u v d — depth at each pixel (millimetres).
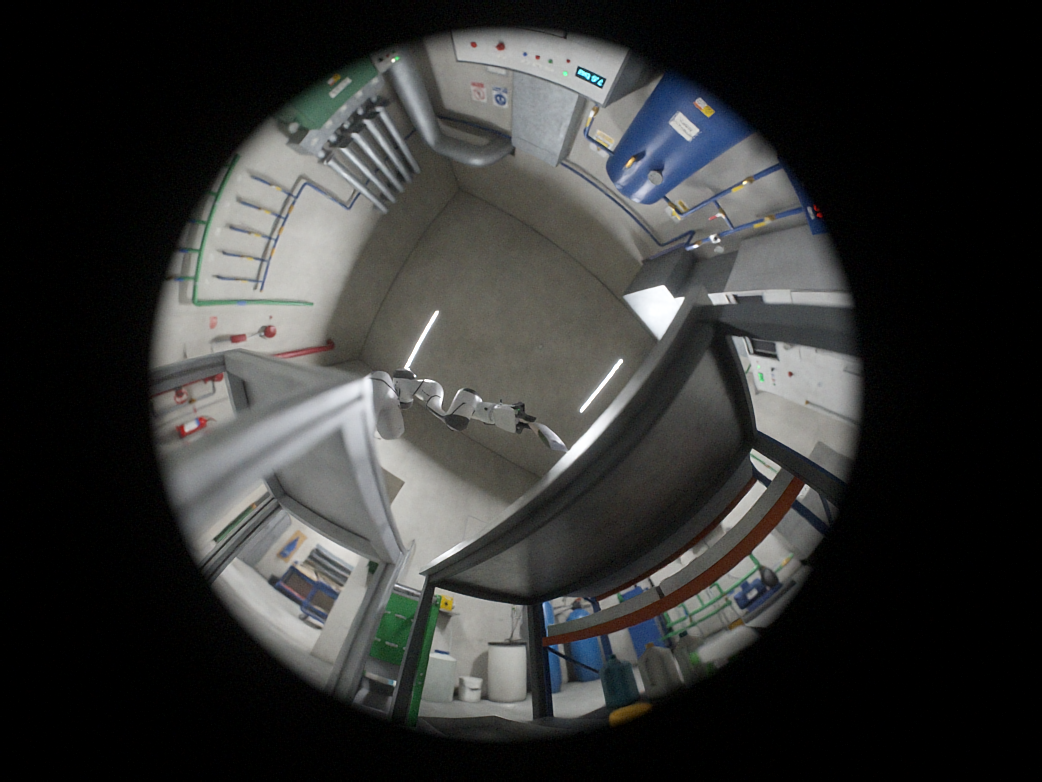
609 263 2680
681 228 1124
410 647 232
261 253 758
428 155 1598
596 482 303
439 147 1248
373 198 1397
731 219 596
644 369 299
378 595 186
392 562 255
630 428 299
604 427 317
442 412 734
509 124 984
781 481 185
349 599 742
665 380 278
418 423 3731
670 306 1584
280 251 966
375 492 220
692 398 297
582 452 330
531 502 370
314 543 2748
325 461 223
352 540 273
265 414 74
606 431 316
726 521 1082
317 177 738
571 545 437
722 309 195
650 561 617
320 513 284
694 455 344
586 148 959
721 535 1031
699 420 313
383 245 2478
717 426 320
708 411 306
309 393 125
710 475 375
